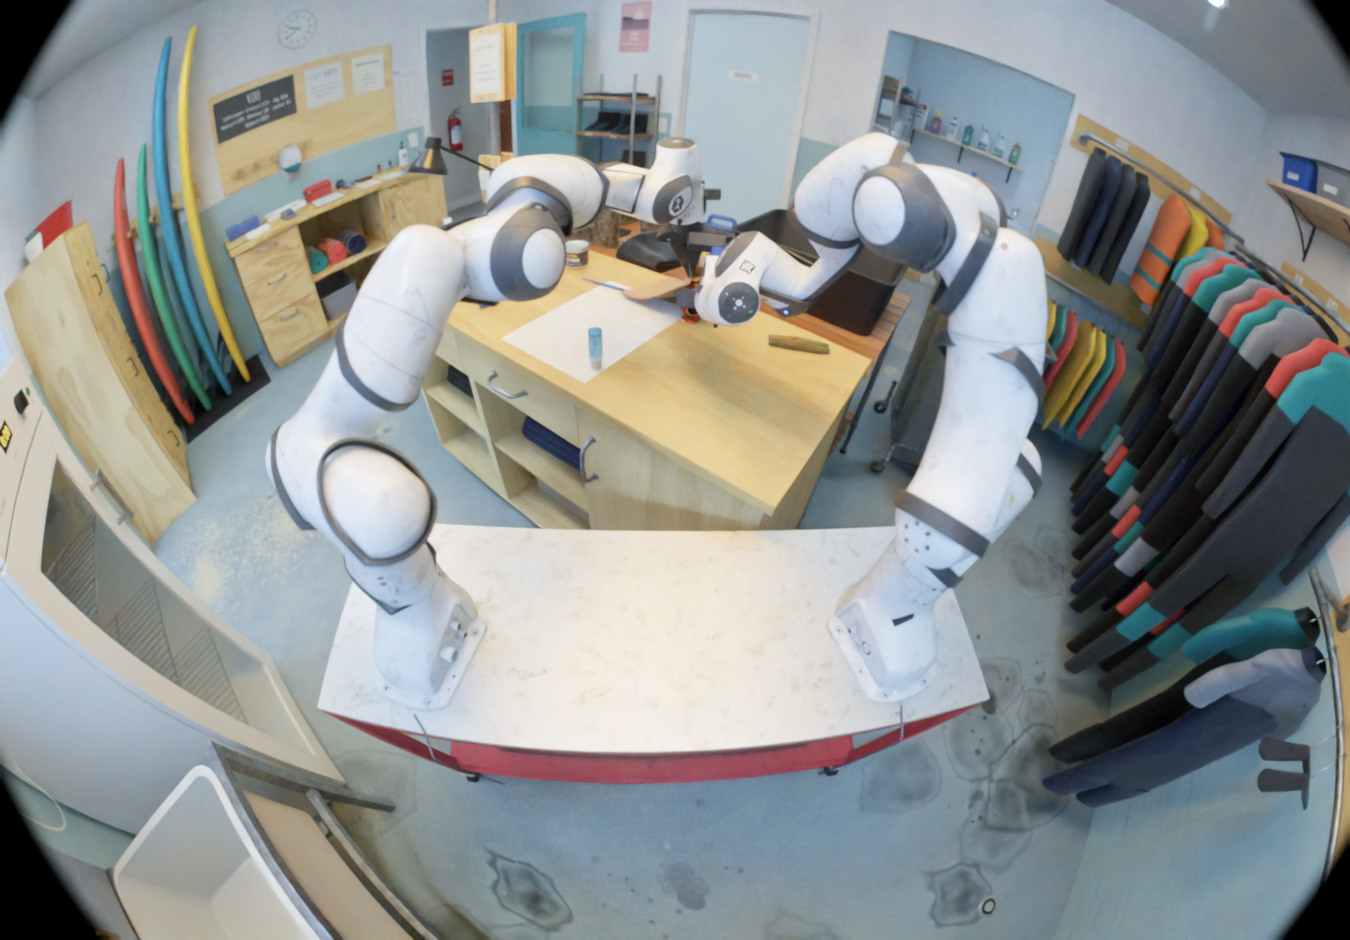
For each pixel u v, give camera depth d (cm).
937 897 85.2
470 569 72.1
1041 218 195.0
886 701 61.3
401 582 48.2
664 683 62.8
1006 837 96.2
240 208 181.9
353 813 88.1
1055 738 120.2
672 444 86.3
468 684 58.4
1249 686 37.2
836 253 60.3
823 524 189.1
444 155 408.7
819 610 73.2
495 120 135.7
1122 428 154.7
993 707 132.3
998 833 97.9
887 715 60.4
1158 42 84.0
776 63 231.6
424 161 107.7
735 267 73.2
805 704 61.7
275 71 146.7
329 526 34.2
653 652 66.1
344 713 50.4
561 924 79.6
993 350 37.7
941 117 337.5
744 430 90.8
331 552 151.8
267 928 29.7
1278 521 51.9
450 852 88.8
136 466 111.9
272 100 158.0
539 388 106.1
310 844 46.6
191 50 70.3
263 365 233.3
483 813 100.0
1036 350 36.5
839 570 79.1
